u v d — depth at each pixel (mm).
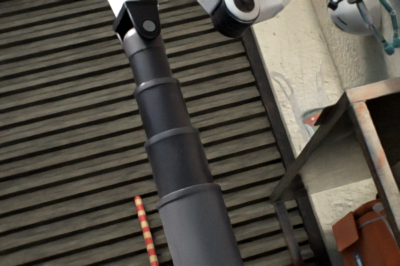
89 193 3125
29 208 3083
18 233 3054
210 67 3353
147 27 1893
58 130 3193
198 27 3394
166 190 1790
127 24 1985
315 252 3092
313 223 3129
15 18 3347
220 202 1788
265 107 3281
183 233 1740
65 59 3291
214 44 3379
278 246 3113
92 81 3280
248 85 3337
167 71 1896
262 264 3090
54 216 3074
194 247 1724
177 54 3353
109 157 3185
